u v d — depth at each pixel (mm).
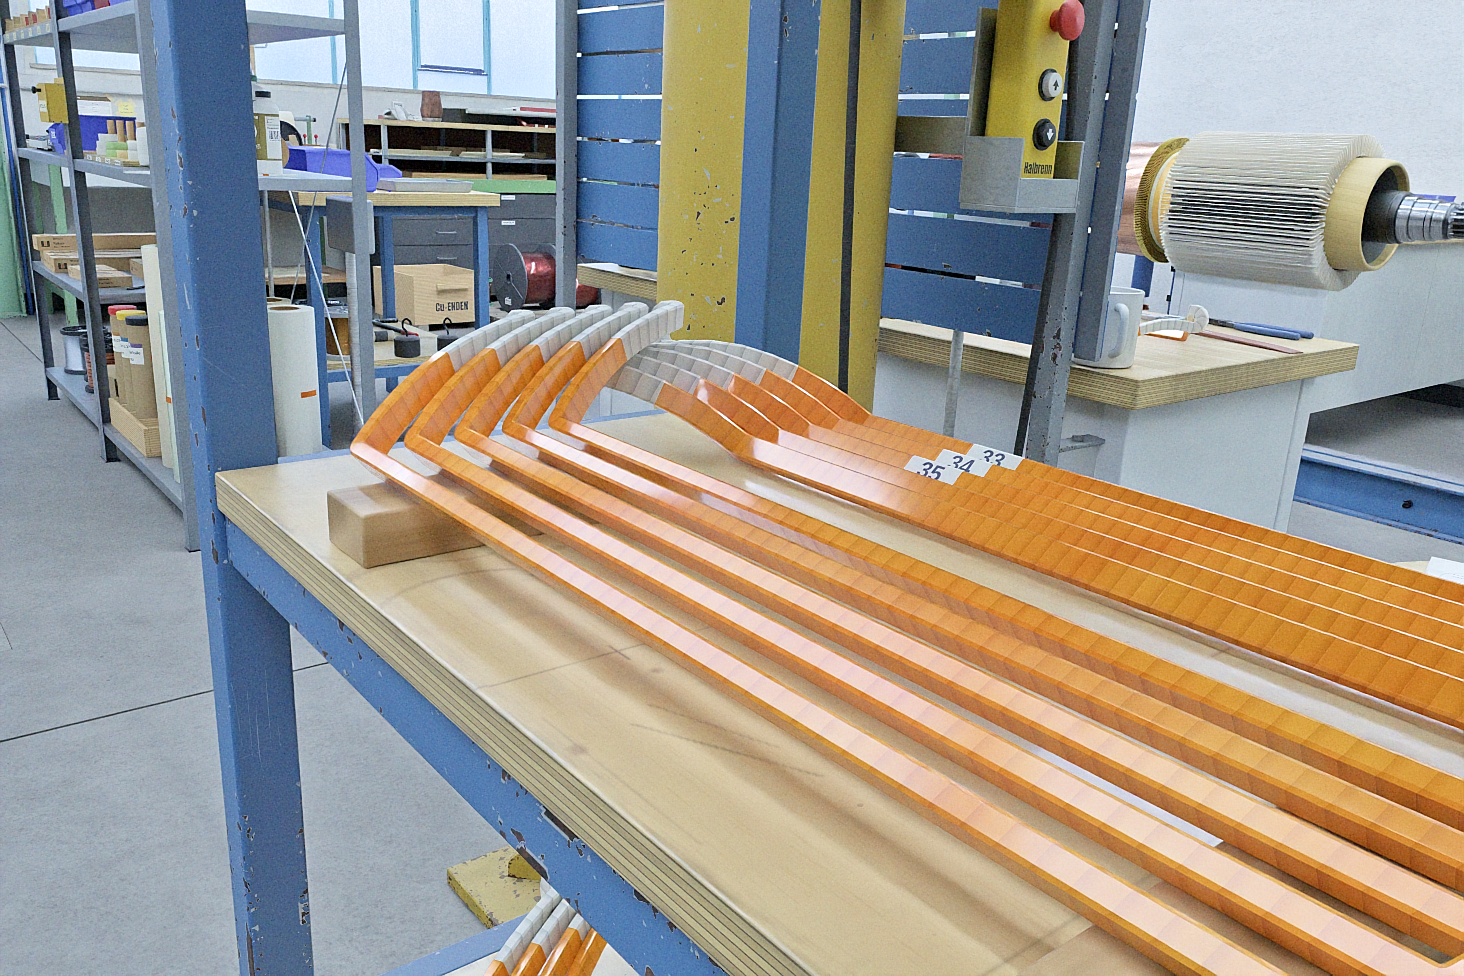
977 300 1505
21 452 3667
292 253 7038
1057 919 268
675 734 344
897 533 534
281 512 523
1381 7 5463
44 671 2241
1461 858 238
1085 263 1371
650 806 306
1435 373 4838
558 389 579
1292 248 2844
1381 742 359
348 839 1758
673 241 1289
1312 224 2792
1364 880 229
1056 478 597
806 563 388
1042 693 324
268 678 625
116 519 3100
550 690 368
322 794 1873
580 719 350
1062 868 227
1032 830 235
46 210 6178
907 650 322
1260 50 5932
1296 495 3053
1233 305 4304
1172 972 217
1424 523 2816
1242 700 300
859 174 1239
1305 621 427
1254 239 2912
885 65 1229
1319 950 212
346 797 1868
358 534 459
